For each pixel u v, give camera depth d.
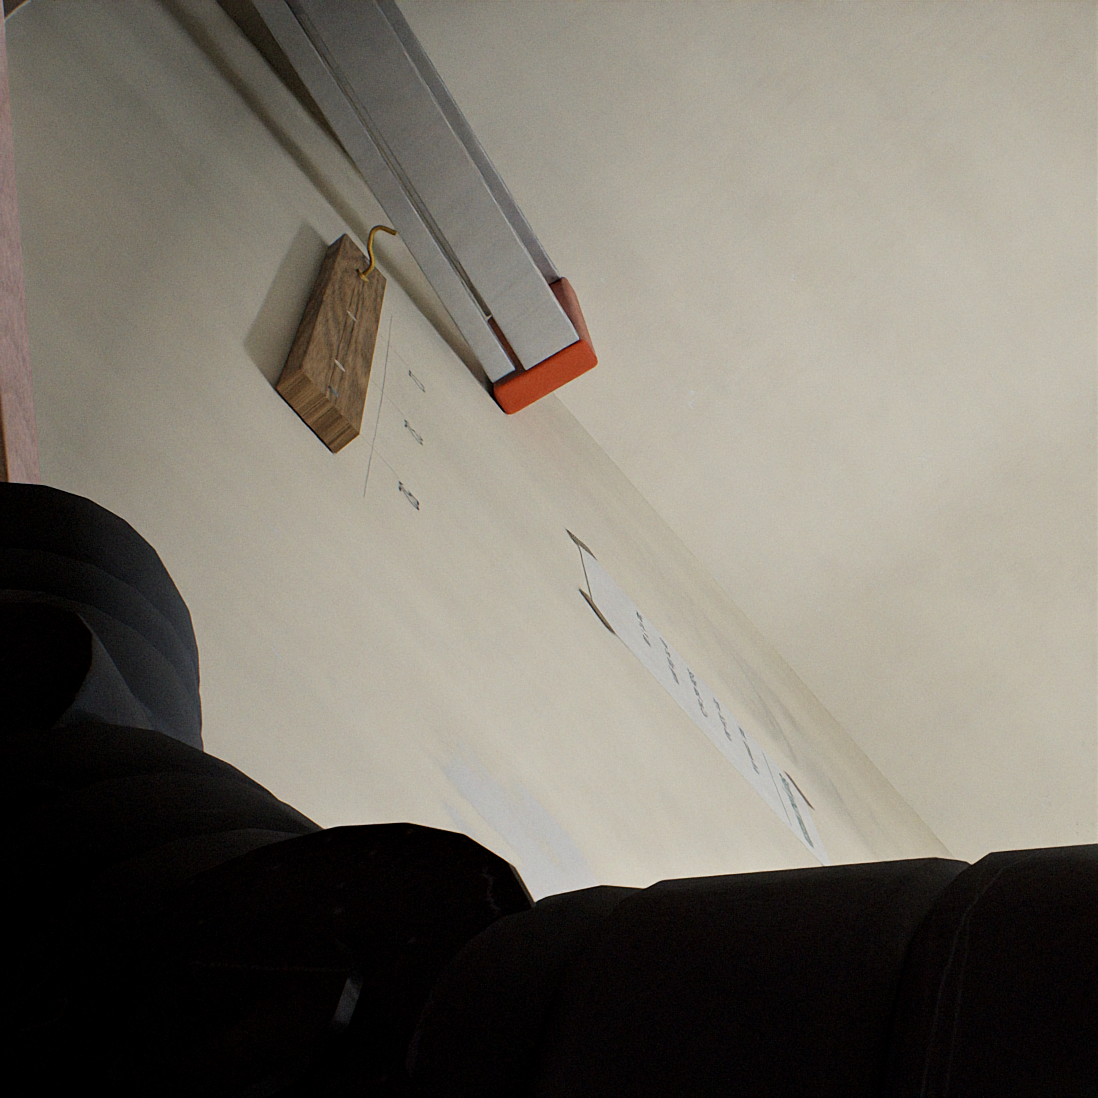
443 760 1.139
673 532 2.839
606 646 1.804
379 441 1.586
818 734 2.656
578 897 0.079
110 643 0.113
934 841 2.943
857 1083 0.069
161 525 1.007
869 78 2.756
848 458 2.867
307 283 1.788
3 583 0.114
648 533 2.598
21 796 0.093
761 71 2.732
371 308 1.827
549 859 1.183
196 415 1.197
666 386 2.804
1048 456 2.912
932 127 2.784
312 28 2.506
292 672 1.022
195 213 1.590
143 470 1.043
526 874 1.120
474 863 0.082
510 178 2.711
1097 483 2.932
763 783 2.007
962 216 2.817
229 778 0.099
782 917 0.074
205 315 1.387
